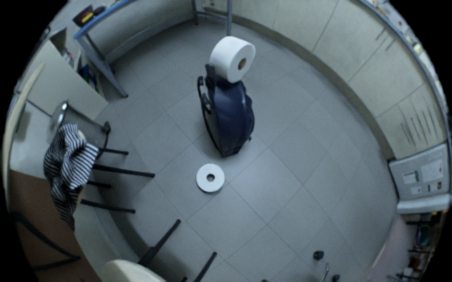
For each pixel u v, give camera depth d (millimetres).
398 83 302
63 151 245
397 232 580
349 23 326
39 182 185
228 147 545
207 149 745
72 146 222
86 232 377
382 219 641
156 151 737
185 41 993
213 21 1122
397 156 592
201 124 778
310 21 556
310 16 514
